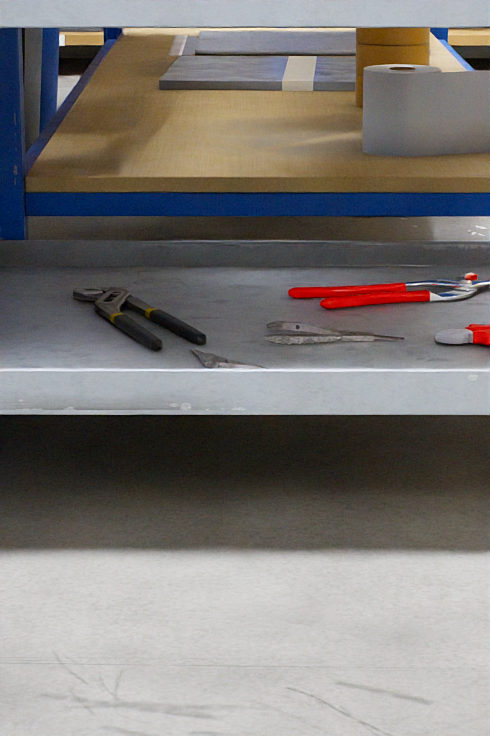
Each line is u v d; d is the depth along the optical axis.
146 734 1.367
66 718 1.392
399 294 1.973
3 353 1.786
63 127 2.594
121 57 3.435
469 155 2.363
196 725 1.381
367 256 2.149
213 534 1.762
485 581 1.650
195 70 3.105
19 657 1.496
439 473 1.932
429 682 1.451
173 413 1.633
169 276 2.101
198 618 1.571
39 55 3.469
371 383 1.625
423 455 1.988
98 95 2.921
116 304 1.928
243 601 1.607
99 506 1.836
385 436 2.052
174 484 1.899
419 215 2.231
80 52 5.627
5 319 1.913
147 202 2.227
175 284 2.064
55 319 1.913
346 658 1.494
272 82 2.973
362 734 1.367
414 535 1.759
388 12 1.535
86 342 1.825
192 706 1.411
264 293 2.023
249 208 2.229
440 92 2.342
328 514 1.814
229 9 1.535
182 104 2.820
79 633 1.541
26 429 2.076
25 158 2.240
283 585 1.641
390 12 1.535
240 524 1.788
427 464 1.960
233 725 1.381
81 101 2.853
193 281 2.078
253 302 1.983
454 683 1.449
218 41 3.703
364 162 2.311
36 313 1.937
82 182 2.217
